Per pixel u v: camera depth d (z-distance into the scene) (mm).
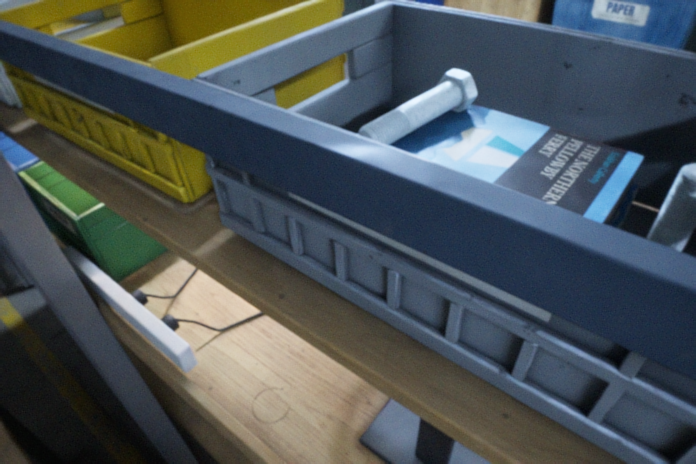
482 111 389
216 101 269
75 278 794
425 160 210
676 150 369
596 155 329
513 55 416
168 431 1169
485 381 298
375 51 473
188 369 742
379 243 288
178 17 700
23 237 694
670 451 224
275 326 888
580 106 401
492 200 184
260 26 432
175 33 728
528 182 306
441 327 294
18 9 555
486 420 277
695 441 204
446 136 358
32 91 567
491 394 290
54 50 371
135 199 474
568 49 382
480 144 347
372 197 219
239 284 375
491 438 268
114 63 332
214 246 411
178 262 1039
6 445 777
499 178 310
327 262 342
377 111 521
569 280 173
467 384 297
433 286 265
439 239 205
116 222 919
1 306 2105
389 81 516
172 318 782
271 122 245
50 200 903
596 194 293
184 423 1438
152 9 699
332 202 241
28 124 630
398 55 497
